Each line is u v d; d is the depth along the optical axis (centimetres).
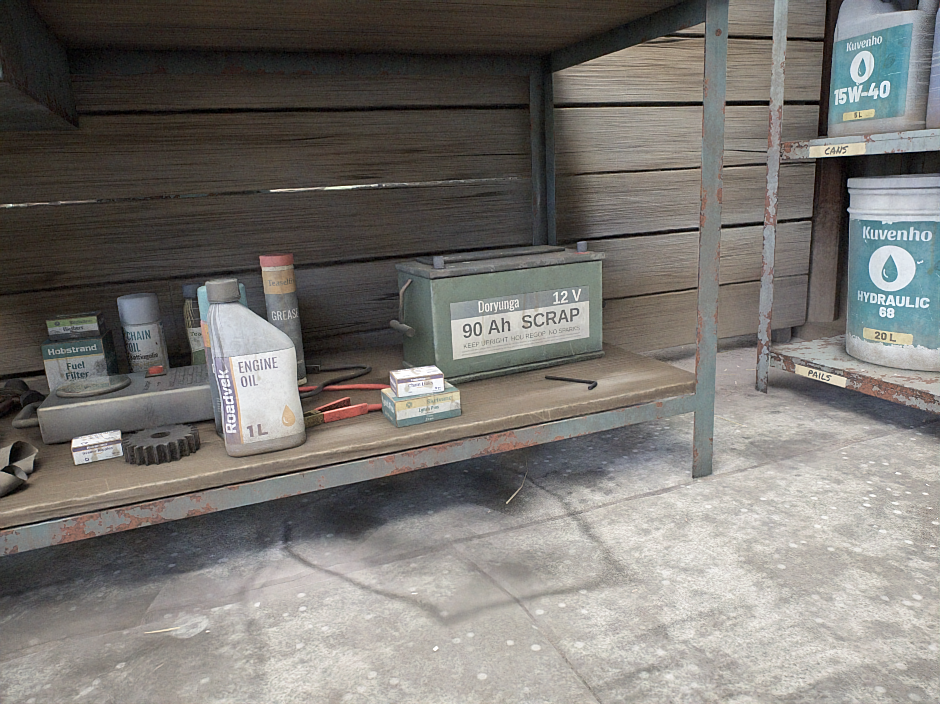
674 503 107.1
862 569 87.0
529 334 121.2
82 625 84.2
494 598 85.3
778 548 92.9
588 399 105.5
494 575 89.7
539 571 90.6
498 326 118.2
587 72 157.1
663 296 178.3
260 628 81.9
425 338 117.5
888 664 70.3
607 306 172.4
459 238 153.8
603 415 105.4
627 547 95.2
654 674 70.8
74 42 112.1
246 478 87.1
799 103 184.9
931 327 130.5
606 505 108.6
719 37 99.2
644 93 163.8
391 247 148.4
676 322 181.6
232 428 88.5
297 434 91.9
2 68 68.8
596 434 137.3
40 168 121.4
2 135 118.3
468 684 70.9
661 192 171.4
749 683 68.9
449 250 153.8
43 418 96.1
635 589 85.1
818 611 79.3
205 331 93.4
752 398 153.5
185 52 122.6
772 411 144.7
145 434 93.1
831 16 180.7
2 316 123.9
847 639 74.4
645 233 181.2
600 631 78.0
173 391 101.4
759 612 79.8
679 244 176.8
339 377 121.3
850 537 94.6
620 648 75.0
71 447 89.8
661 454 125.9
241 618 84.0
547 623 79.9
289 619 83.3
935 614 77.6
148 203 129.0
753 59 173.5
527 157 155.9
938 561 87.8
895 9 130.6
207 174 131.7
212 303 86.2
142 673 75.1
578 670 72.5
